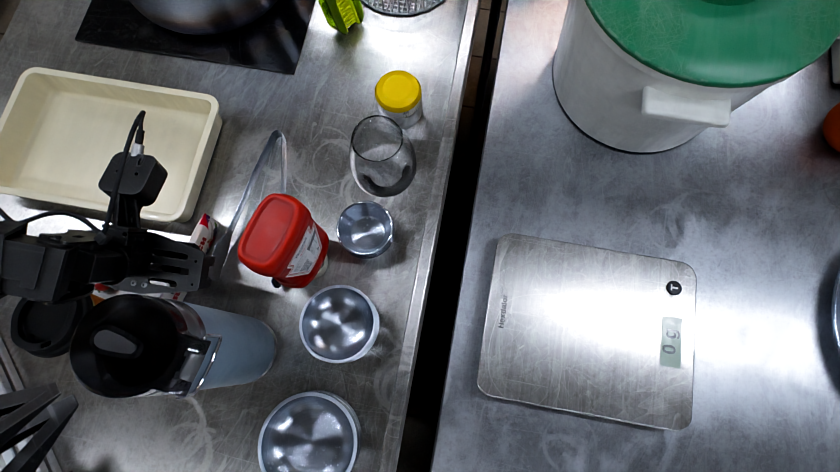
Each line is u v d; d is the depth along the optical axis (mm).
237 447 572
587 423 577
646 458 567
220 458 569
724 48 465
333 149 675
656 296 587
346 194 657
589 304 585
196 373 374
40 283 391
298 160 670
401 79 633
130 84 653
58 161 669
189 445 573
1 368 577
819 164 664
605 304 585
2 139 639
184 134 679
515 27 726
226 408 584
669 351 569
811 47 470
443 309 1457
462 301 617
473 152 1594
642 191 655
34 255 385
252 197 656
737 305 613
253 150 675
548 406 555
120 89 661
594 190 656
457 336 605
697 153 670
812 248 633
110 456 571
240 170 667
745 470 563
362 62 712
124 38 720
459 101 621
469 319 611
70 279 424
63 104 693
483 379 563
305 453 550
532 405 583
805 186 656
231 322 480
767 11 473
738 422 576
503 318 581
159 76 707
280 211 478
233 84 703
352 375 594
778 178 659
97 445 574
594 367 566
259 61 708
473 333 606
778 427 575
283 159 660
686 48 466
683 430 574
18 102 653
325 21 731
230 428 578
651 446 570
